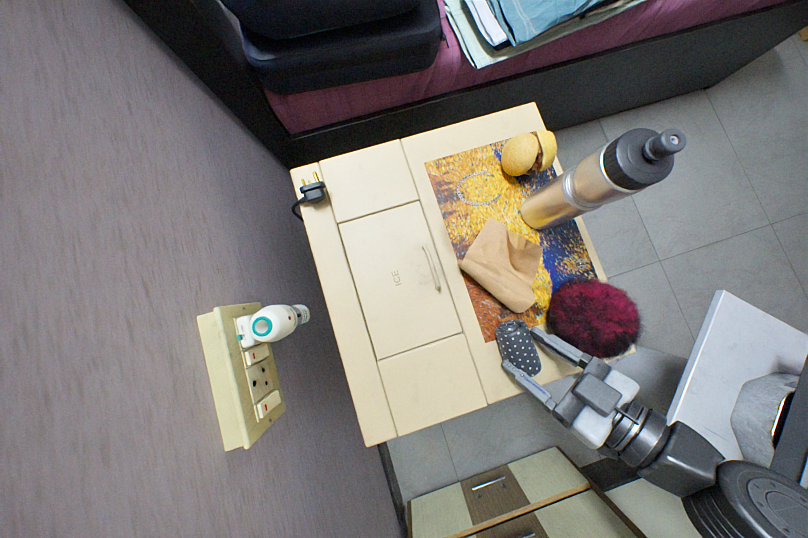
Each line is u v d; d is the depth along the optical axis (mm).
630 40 657
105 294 198
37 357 153
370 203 418
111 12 289
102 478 165
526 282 390
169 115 331
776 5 693
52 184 187
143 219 250
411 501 842
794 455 324
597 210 1017
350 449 580
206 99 432
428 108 648
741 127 1080
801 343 410
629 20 591
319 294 699
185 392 238
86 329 180
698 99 1091
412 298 401
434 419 379
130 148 259
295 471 361
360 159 427
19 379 144
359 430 680
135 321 214
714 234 1017
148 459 193
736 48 831
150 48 334
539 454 868
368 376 384
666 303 977
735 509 181
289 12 360
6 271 152
